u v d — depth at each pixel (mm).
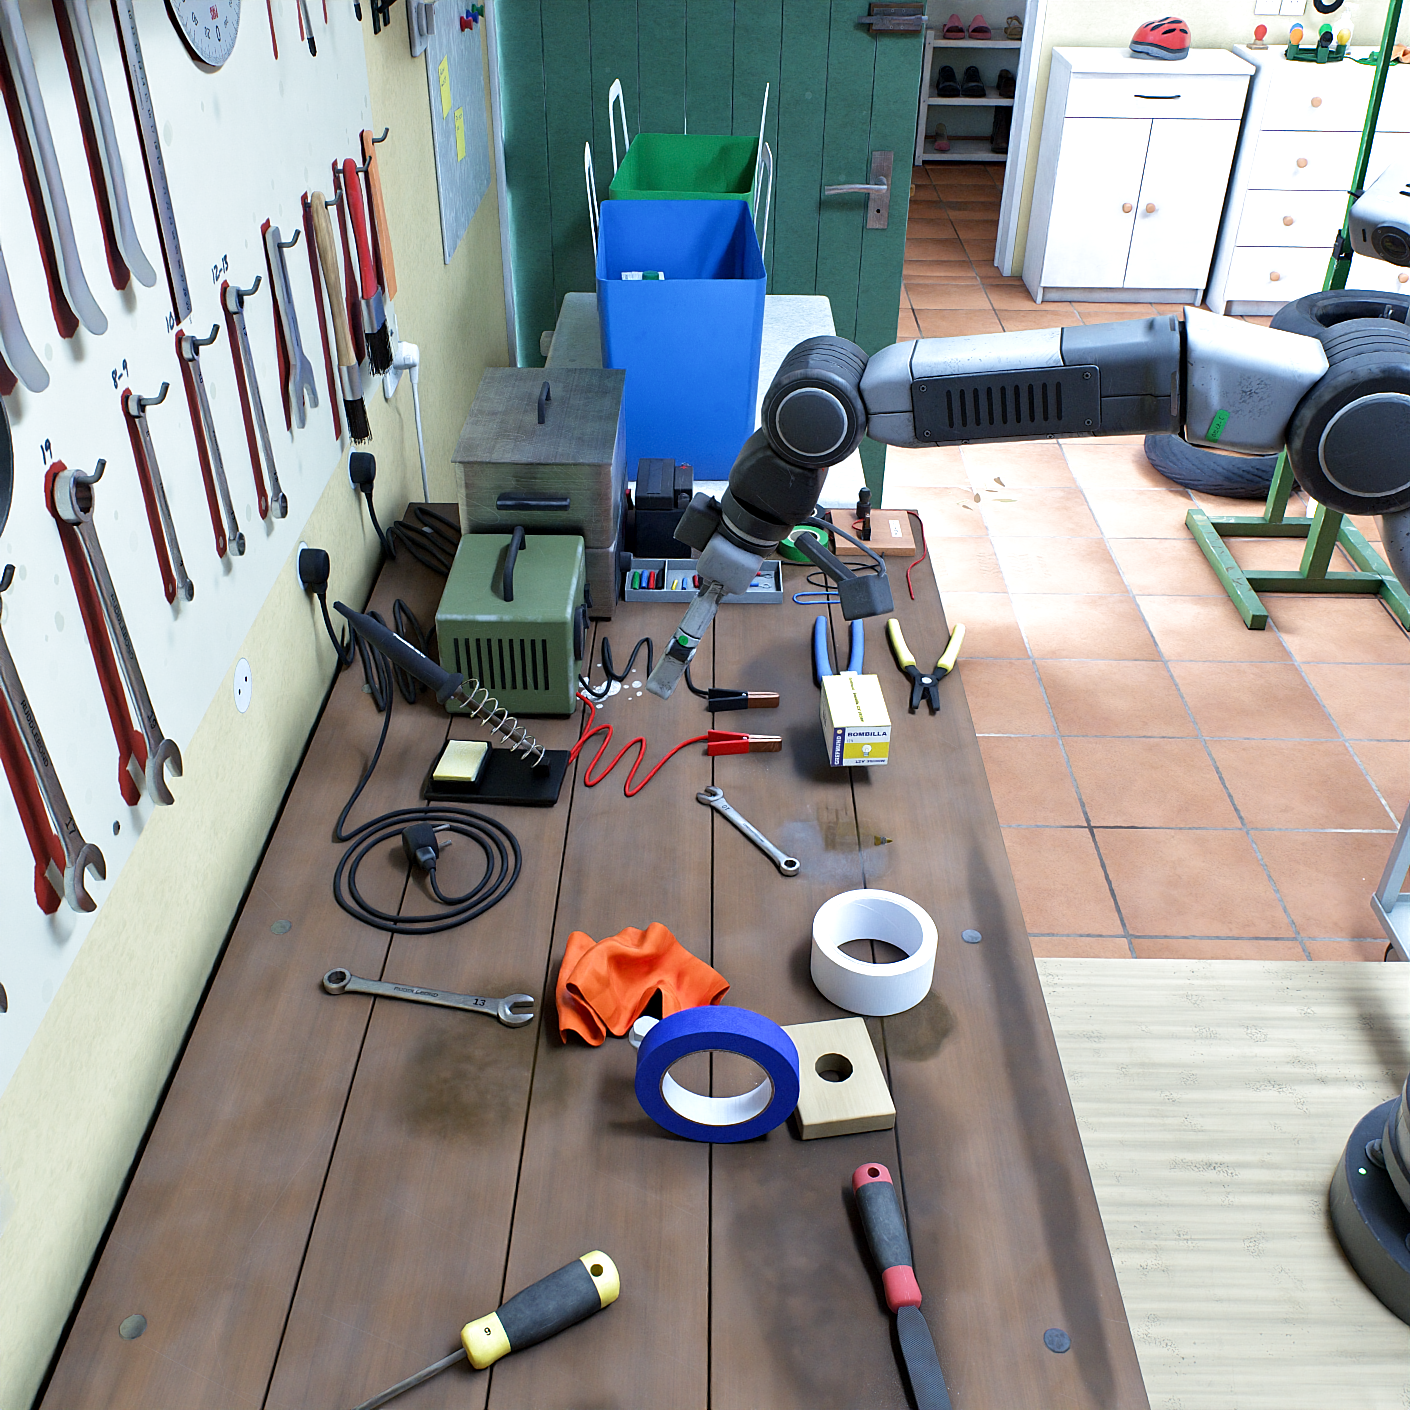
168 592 991
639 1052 995
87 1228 969
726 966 1172
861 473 2092
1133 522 3836
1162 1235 1026
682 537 843
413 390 1853
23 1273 878
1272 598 3499
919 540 1804
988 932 1207
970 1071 1081
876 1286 929
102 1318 905
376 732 1442
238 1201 978
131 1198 980
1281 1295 988
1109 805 2807
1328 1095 1135
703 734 1446
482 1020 1118
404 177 1919
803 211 2843
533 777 1363
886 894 1178
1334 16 5074
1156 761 2930
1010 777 2880
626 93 2710
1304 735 3014
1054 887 2603
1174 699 3123
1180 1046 1176
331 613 1577
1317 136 4850
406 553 1761
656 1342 895
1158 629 3371
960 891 1251
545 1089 1062
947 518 3844
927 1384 863
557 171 2788
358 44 1497
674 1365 883
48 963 817
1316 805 2814
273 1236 956
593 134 2752
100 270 873
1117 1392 871
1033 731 3015
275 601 1372
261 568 1196
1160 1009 1211
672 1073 1077
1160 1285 993
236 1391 866
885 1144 1024
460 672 1428
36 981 802
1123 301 5360
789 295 2756
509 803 1349
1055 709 3085
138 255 898
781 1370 881
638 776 1386
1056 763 2921
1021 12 6980
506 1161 1009
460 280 2357
